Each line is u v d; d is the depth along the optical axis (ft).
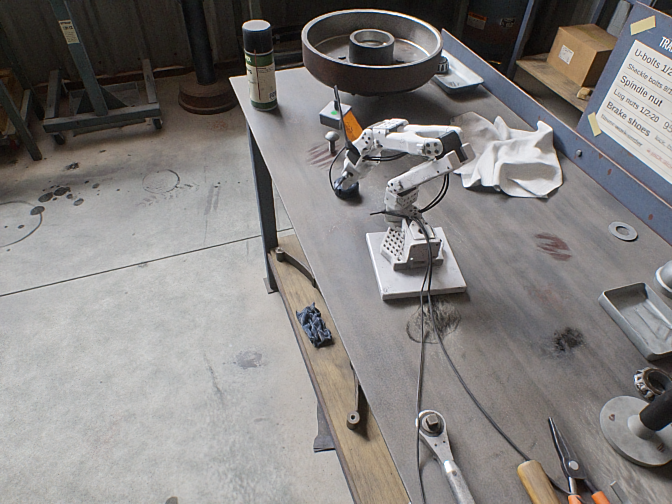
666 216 2.718
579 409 2.021
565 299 2.440
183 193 7.232
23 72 7.890
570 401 2.046
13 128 7.537
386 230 2.763
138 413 4.799
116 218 6.800
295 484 4.371
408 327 2.286
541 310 2.386
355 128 2.557
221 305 5.775
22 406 4.815
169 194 7.206
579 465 1.824
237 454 4.545
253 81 3.488
